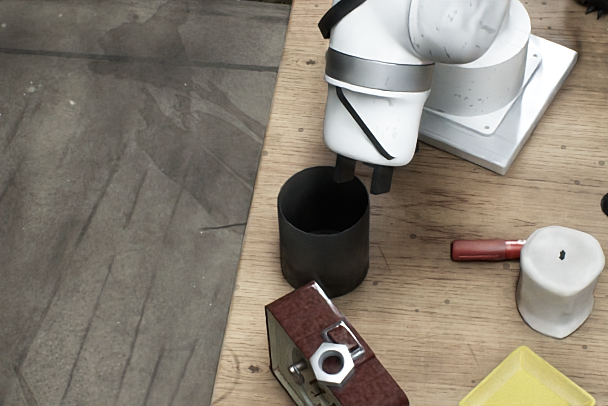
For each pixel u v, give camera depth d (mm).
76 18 2666
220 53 2593
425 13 927
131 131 2478
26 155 2450
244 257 1284
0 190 2402
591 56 1432
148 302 2245
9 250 2319
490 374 1174
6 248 2322
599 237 1285
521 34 1329
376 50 959
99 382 2152
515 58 1318
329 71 987
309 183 1239
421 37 937
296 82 1420
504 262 1271
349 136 993
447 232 1295
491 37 945
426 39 936
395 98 970
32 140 2472
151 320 2223
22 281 2278
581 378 1191
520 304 1227
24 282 2277
